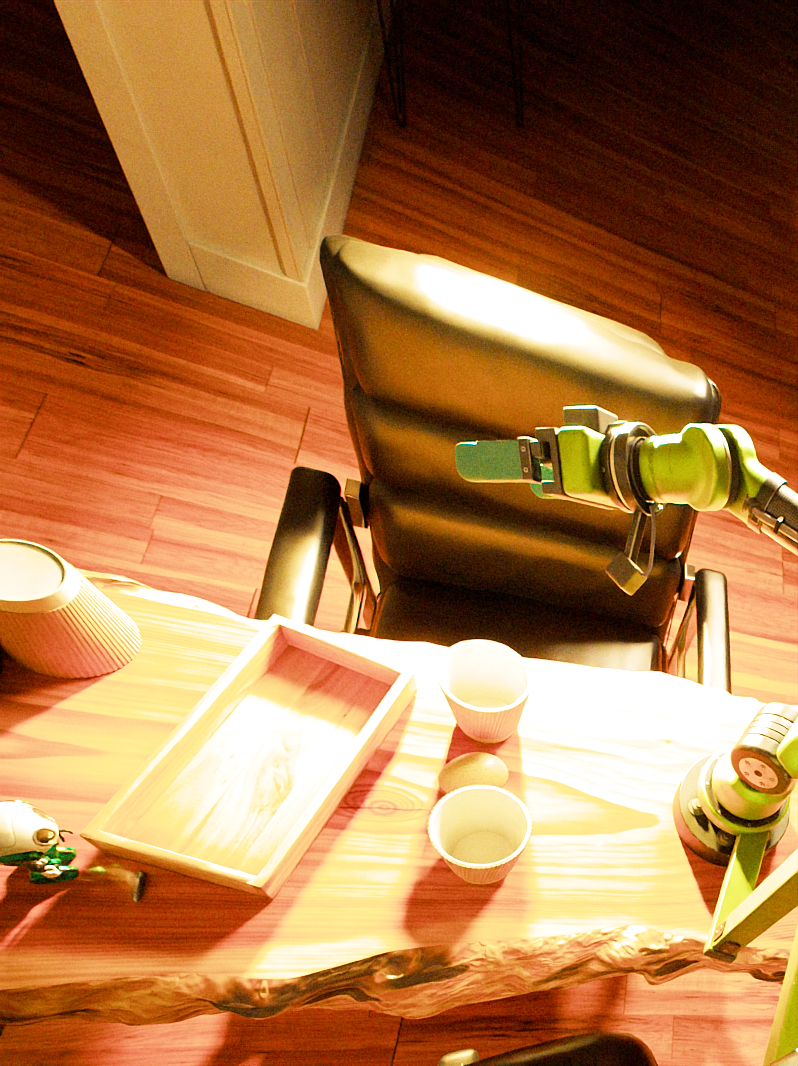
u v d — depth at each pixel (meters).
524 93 2.715
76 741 0.818
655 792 1.031
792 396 2.674
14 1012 0.734
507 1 2.366
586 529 1.235
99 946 0.758
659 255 2.679
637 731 1.058
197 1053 1.361
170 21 1.550
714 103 3.141
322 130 2.028
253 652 0.862
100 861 0.784
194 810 0.819
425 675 0.977
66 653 0.813
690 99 3.087
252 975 0.788
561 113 2.753
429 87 2.545
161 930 0.778
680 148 2.948
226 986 0.780
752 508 0.596
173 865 0.771
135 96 1.648
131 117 1.667
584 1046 1.158
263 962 0.795
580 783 0.995
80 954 0.751
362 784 0.896
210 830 0.816
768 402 2.614
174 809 0.813
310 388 1.962
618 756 1.031
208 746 0.847
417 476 1.137
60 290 1.826
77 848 0.783
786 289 2.887
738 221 2.924
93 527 1.646
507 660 0.927
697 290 2.688
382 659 0.912
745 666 2.135
